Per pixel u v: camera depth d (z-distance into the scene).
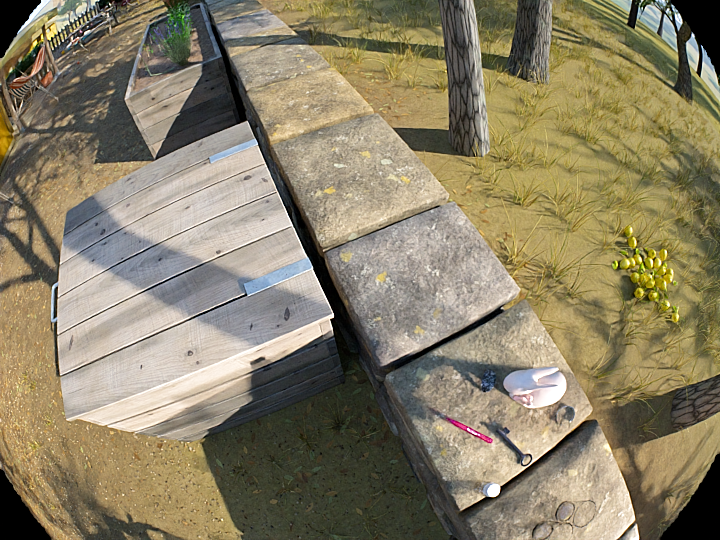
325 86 1.386
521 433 0.674
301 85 1.400
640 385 1.260
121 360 0.695
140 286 0.803
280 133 1.216
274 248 0.852
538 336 0.796
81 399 0.630
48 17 2.814
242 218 0.905
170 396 0.762
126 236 0.892
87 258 0.856
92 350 0.704
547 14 2.183
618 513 0.497
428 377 0.761
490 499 0.611
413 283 0.886
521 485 0.607
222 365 0.741
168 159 1.060
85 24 4.751
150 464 1.212
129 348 0.713
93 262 0.847
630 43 4.514
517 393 0.655
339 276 0.902
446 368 0.770
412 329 0.822
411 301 0.860
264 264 0.829
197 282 0.806
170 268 0.829
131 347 0.714
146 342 0.723
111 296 0.787
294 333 0.751
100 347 0.710
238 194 0.952
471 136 1.998
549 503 0.569
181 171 1.021
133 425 0.832
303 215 1.044
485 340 0.800
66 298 0.783
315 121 1.247
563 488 0.584
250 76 1.483
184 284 0.804
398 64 2.719
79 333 0.726
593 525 0.502
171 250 0.859
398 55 2.845
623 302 1.486
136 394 0.654
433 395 0.738
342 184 1.067
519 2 2.240
